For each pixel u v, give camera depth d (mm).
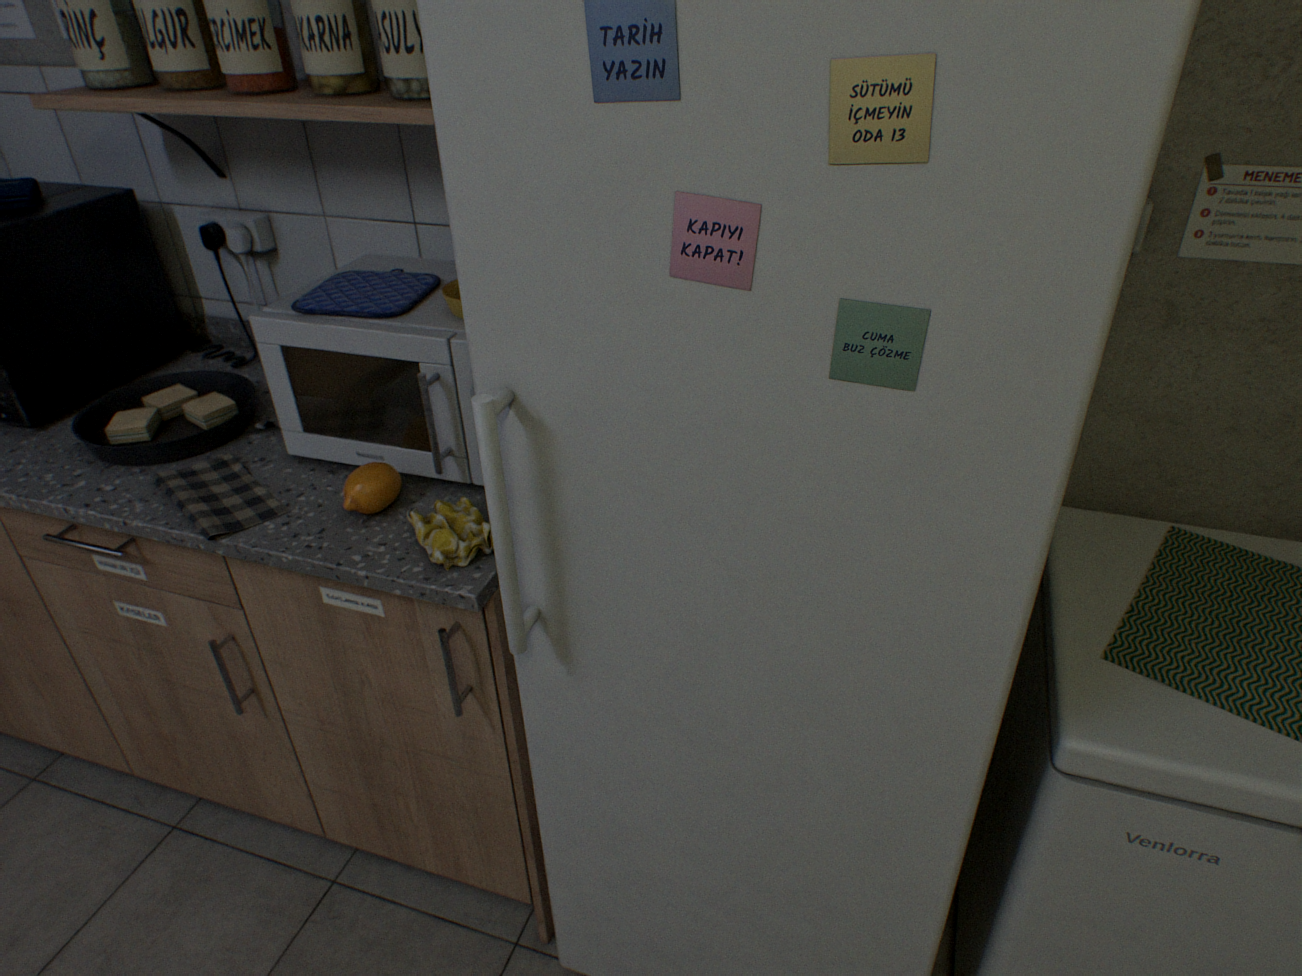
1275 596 1190
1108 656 1100
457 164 799
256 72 1335
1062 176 644
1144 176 628
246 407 1542
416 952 1662
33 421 1557
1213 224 1191
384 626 1317
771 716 1040
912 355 751
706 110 702
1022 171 651
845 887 1163
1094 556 1277
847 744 1023
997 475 784
